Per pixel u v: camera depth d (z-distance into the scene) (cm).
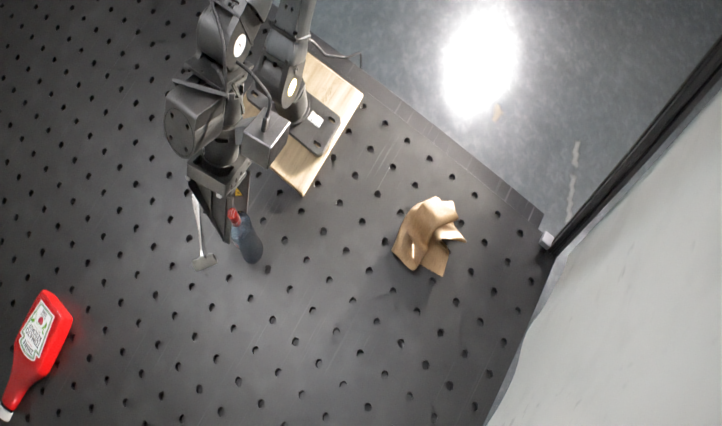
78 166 94.7
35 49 102.8
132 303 87.3
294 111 90.9
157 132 96.4
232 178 72.7
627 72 199.3
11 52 102.9
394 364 84.4
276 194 92.6
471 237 90.2
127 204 92.4
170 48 101.6
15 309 86.8
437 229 85.5
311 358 84.8
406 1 207.9
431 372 84.0
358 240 90.2
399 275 88.5
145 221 91.4
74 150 95.7
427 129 96.3
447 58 200.3
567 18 206.3
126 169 94.3
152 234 90.8
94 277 88.6
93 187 93.4
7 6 106.7
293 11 77.6
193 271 88.9
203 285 88.2
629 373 38.2
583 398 45.2
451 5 207.4
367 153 94.7
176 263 89.3
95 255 89.7
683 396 27.7
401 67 199.2
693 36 205.2
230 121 70.0
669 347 33.7
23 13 105.8
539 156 188.7
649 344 37.7
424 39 202.7
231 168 74.4
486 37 203.1
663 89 197.3
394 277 88.4
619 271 53.0
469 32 203.7
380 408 82.5
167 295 87.7
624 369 39.8
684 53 202.6
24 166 94.9
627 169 61.2
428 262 88.5
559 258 178.0
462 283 88.0
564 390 52.9
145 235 90.7
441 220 85.5
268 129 69.9
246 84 98.9
